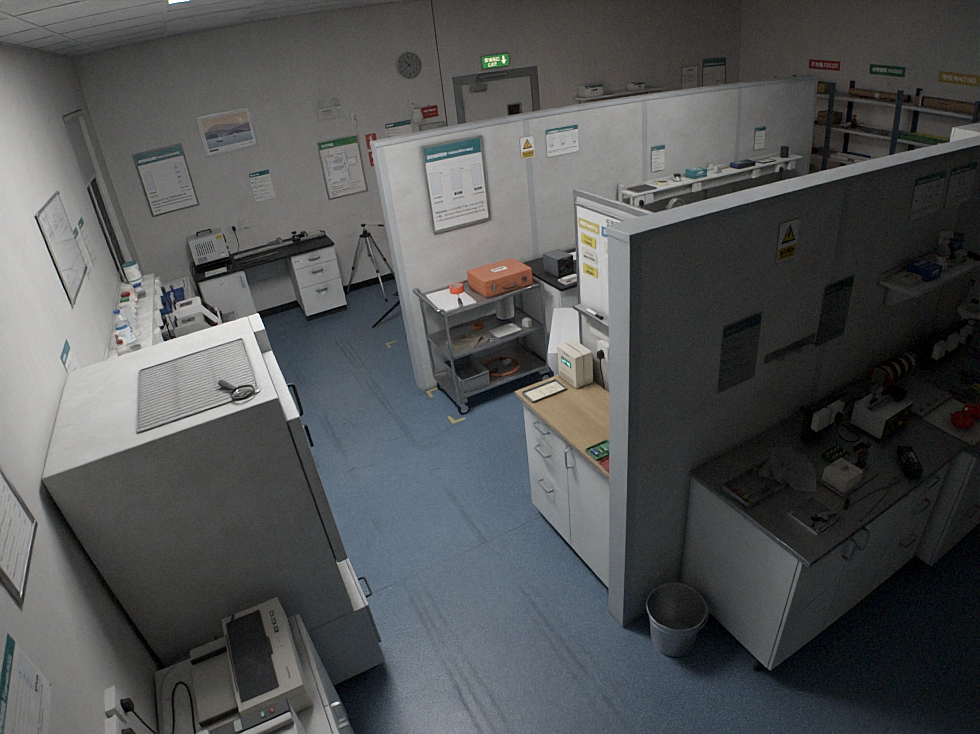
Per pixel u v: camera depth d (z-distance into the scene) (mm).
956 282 3230
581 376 3150
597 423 2899
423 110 6556
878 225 2579
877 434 2633
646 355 2175
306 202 6390
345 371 5422
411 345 4813
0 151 2232
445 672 2803
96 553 1892
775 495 2428
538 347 5105
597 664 2763
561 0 6745
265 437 2031
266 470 2084
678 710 2518
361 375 5332
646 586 2861
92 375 2281
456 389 4488
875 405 2648
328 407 4932
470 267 4742
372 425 4651
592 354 3210
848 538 2204
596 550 3016
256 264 5836
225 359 2256
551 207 4863
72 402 2106
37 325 2183
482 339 4597
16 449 1646
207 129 5611
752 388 2593
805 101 5741
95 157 4798
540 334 4993
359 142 6389
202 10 3419
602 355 3034
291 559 2291
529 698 2649
